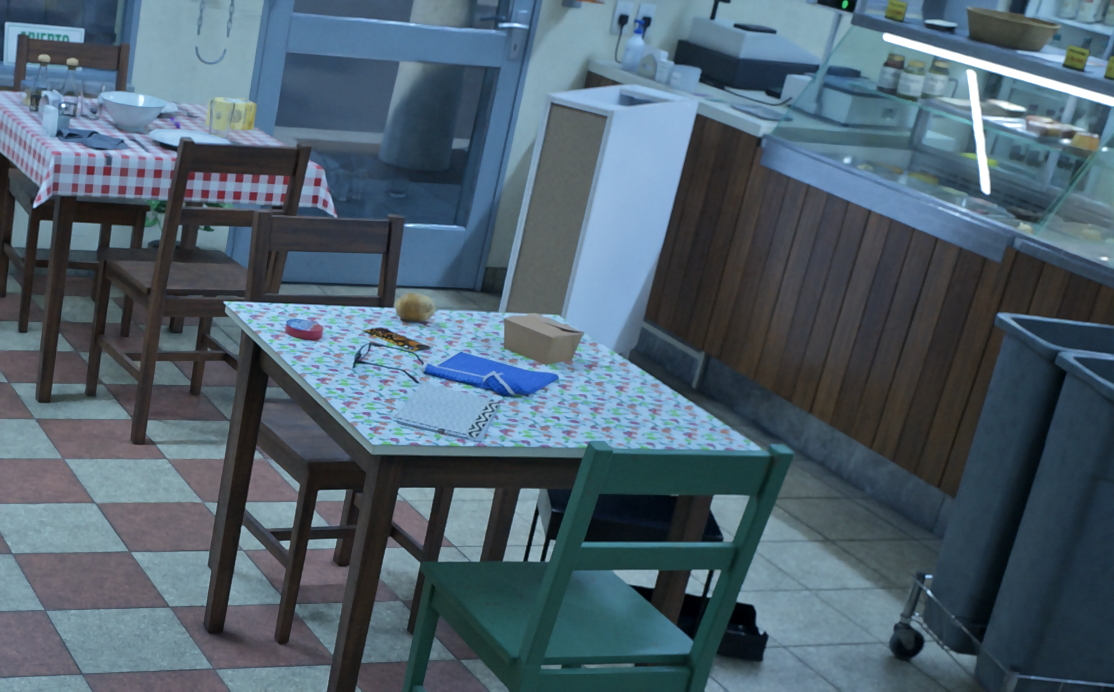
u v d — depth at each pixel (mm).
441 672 4117
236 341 6191
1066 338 4207
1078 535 3853
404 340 3788
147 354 5062
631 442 3392
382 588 4493
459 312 4058
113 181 5096
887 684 4368
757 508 3111
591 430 3426
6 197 6149
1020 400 4074
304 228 4197
